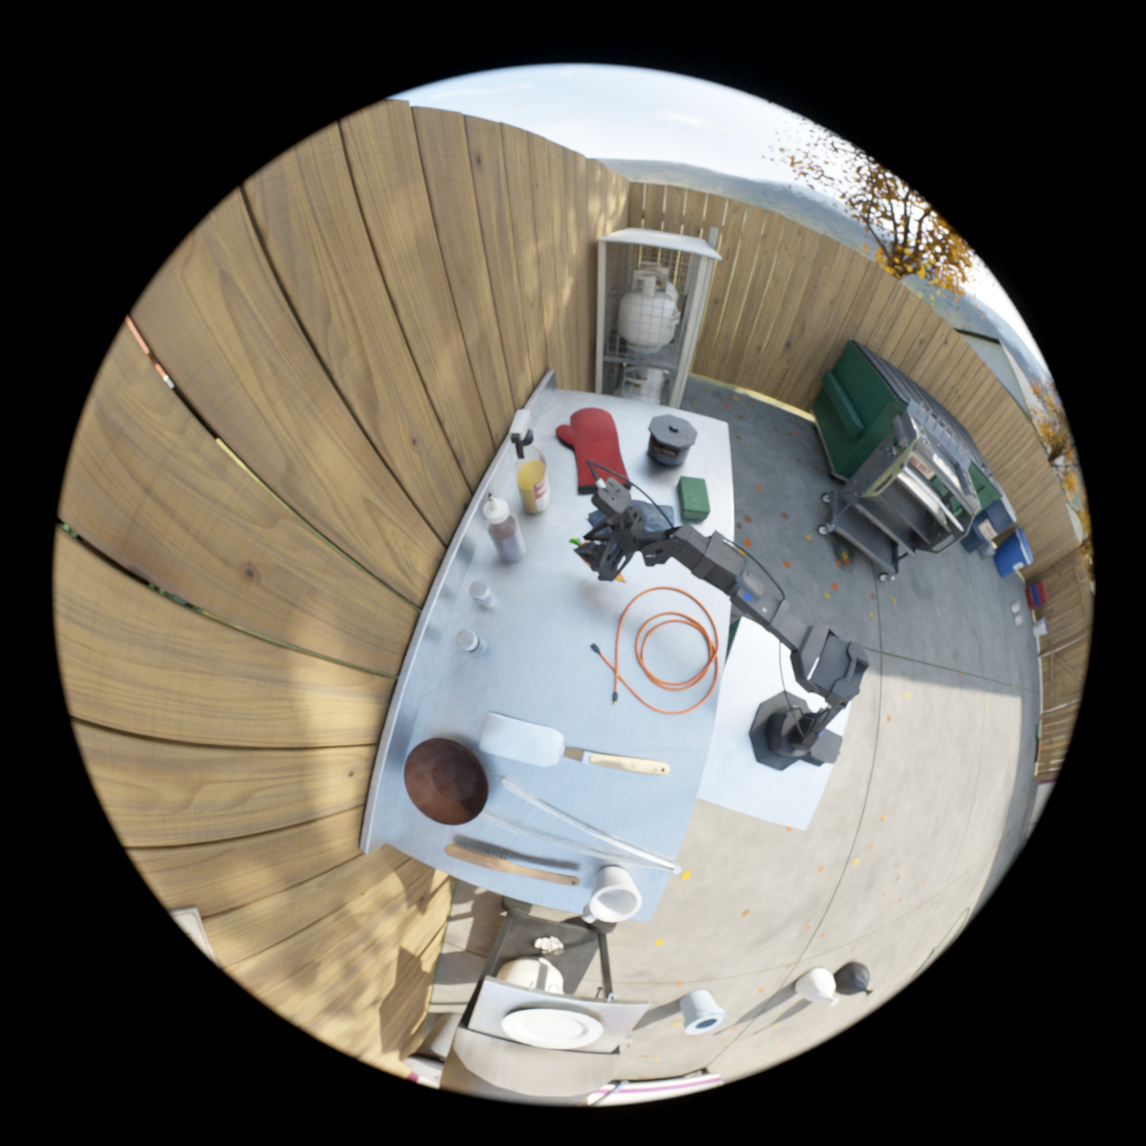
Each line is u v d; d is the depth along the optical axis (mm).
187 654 131
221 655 175
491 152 159
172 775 80
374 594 437
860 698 1307
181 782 88
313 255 113
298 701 292
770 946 714
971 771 811
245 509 188
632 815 488
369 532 396
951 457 814
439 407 465
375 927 370
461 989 659
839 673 331
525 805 501
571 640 626
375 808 422
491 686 593
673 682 587
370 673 454
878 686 1317
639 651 613
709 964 730
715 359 2157
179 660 121
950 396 1023
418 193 151
